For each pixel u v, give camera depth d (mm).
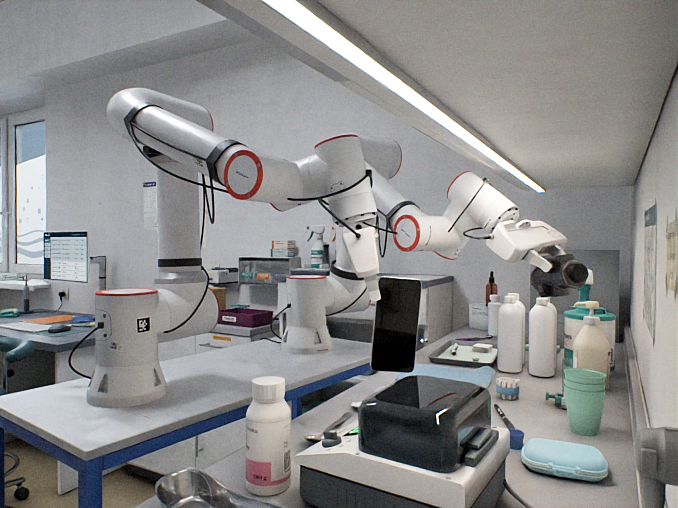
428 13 381
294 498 664
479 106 640
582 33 416
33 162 4069
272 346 1479
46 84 3447
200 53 2868
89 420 861
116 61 3004
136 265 3153
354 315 2016
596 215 1903
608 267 1720
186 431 878
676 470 318
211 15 2480
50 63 3127
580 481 713
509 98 604
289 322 1409
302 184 861
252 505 596
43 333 2650
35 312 3452
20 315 3312
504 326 1304
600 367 1142
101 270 3215
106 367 945
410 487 556
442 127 757
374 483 581
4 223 4242
